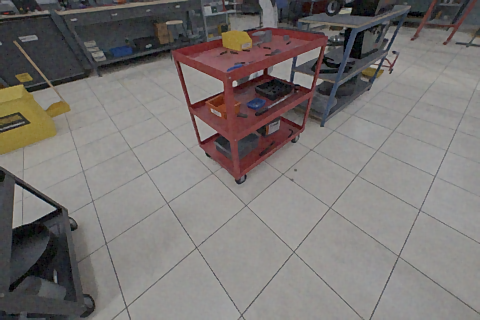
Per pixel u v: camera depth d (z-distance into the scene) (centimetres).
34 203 131.7
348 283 89.9
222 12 414.1
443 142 159.2
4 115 160.5
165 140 178.0
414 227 108.0
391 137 166.9
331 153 155.4
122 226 116.3
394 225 109.4
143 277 95.5
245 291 89.4
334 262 96.7
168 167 151.7
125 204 127.9
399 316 80.6
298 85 132.6
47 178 148.7
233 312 84.0
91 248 107.3
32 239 98.6
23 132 174.5
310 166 145.8
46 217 105.9
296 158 152.9
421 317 80.1
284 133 156.3
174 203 126.7
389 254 98.3
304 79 267.8
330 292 87.7
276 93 127.2
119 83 287.0
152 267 98.7
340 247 101.9
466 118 182.7
